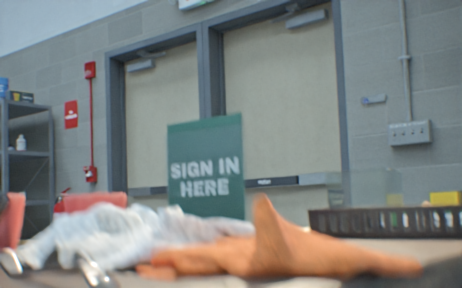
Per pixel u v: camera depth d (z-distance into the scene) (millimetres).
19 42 5435
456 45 2711
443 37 2752
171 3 3899
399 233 991
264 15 3563
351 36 3068
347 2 3090
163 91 4203
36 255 699
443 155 2731
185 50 4073
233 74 3780
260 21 3629
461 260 675
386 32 2940
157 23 4052
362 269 530
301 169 3415
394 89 2901
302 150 3415
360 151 3010
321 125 3338
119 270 568
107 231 727
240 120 1153
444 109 2736
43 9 5260
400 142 2822
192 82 4018
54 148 4812
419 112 2814
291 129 3471
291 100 3479
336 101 3280
